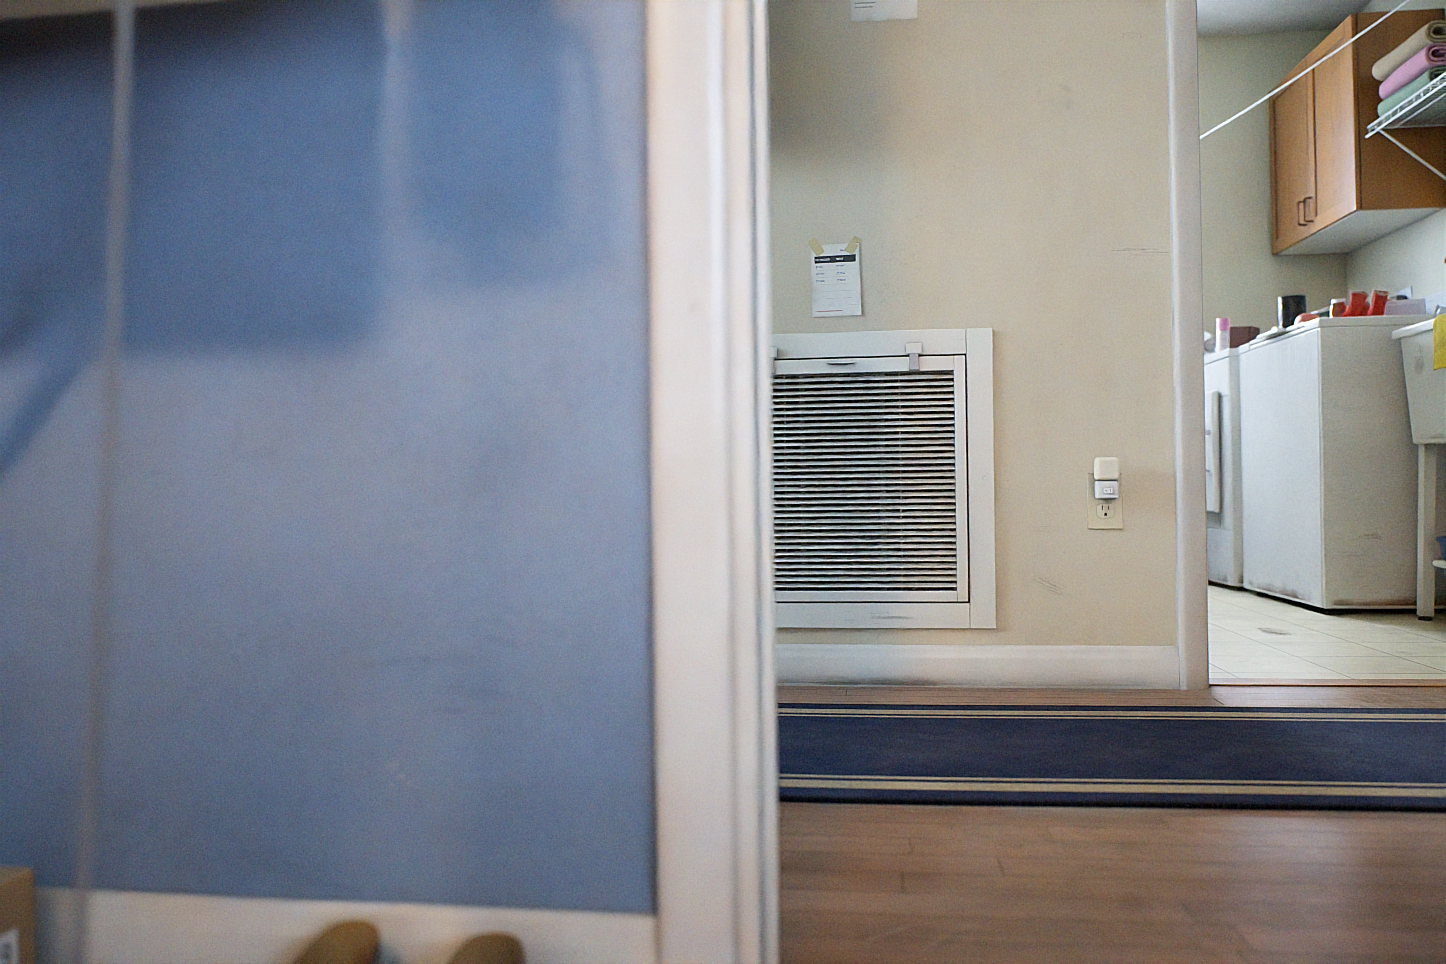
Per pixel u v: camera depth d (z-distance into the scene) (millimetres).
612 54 834
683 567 810
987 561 2177
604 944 820
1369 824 1271
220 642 874
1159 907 1035
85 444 890
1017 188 2178
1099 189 2158
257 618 870
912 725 1808
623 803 831
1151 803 1349
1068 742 1673
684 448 811
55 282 894
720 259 815
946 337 2189
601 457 834
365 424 859
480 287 847
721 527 813
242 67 873
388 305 857
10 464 899
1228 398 3974
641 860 829
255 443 871
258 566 870
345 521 861
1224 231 4771
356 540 859
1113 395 2153
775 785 868
